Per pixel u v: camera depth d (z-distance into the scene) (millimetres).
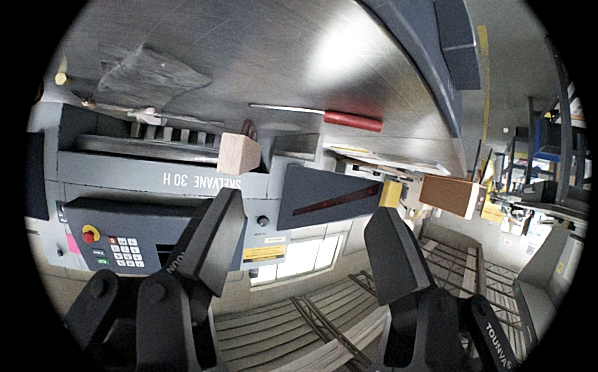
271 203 647
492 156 2210
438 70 82
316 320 2023
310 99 185
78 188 232
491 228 4156
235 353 1236
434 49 76
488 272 3170
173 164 421
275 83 153
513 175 1123
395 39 66
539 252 483
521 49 319
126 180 337
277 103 220
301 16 61
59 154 174
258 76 140
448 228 5713
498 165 1922
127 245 310
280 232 699
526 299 367
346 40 74
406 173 2323
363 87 127
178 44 81
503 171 1375
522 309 334
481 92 896
